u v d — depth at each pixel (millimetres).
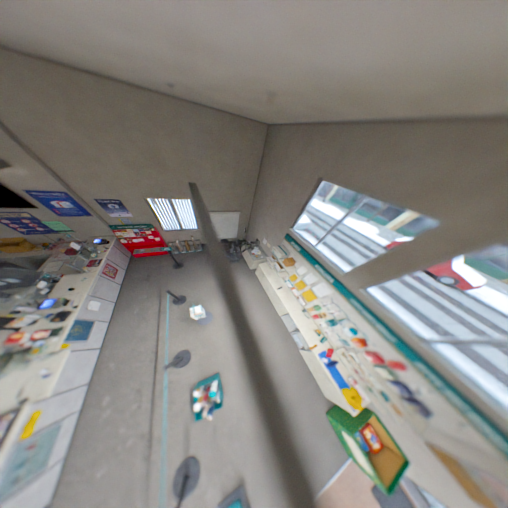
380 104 983
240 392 2396
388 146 1269
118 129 2179
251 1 462
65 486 1573
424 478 1653
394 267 1439
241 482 1764
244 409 2251
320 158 1914
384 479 1685
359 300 1856
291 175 2514
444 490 1496
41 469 1464
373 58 592
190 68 1048
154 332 2877
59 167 2331
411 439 1684
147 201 3291
